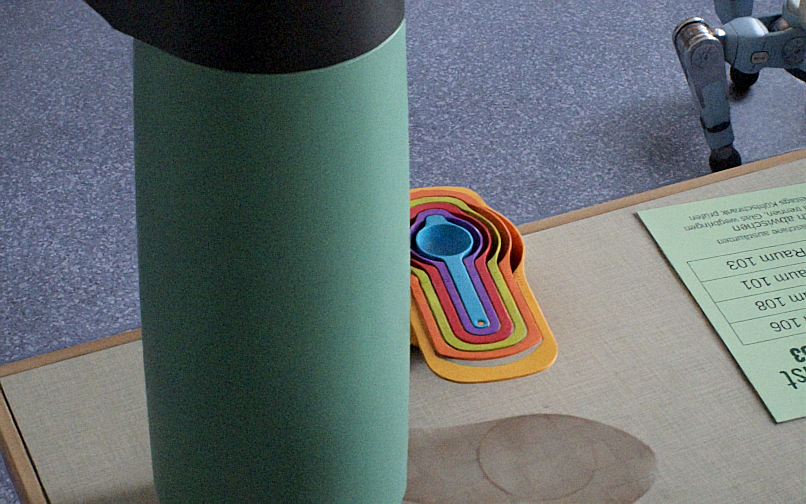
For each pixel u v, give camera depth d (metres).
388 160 0.740
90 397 0.975
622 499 0.926
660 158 2.471
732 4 2.541
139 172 0.754
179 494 0.850
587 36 2.734
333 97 0.698
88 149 2.444
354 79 0.699
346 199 0.730
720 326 1.041
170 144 0.718
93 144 2.454
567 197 2.388
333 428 0.804
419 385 0.993
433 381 0.996
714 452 0.956
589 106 2.572
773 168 1.178
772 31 2.303
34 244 2.267
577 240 1.106
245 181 0.712
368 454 0.831
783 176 1.171
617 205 1.138
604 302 1.058
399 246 0.778
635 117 2.553
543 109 2.561
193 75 0.690
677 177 2.435
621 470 0.943
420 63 2.652
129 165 2.416
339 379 0.787
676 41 2.294
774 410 0.982
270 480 0.815
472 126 2.519
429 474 0.937
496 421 0.971
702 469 0.945
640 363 1.014
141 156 0.745
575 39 2.725
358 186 0.731
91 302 2.177
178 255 0.750
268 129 0.697
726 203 1.141
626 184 2.417
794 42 2.281
